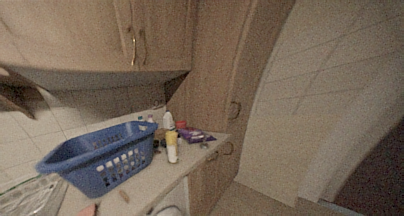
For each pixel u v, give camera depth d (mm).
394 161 1346
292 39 723
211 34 608
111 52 433
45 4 323
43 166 254
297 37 713
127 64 473
